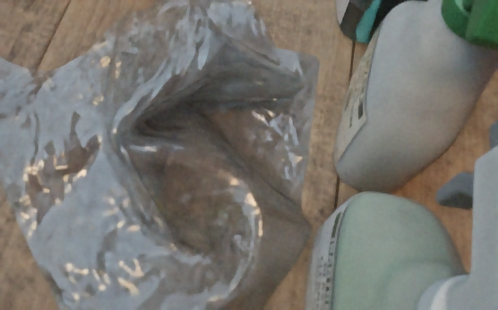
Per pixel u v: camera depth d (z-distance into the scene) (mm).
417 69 261
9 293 364
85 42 477
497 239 137
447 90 260
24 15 495
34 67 464
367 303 250
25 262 375
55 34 483
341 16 458
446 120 275
